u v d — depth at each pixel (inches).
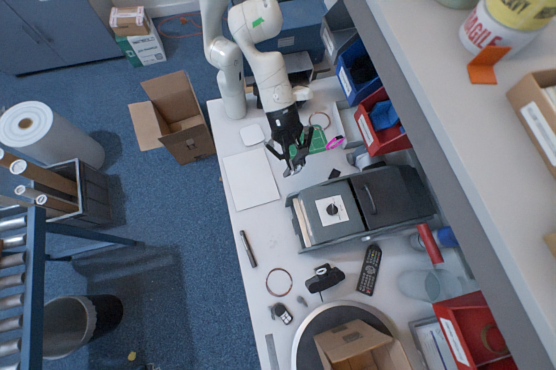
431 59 15.02
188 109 77.88
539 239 11.73
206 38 28.40
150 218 71.48
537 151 13.17
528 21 12.77
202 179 75.36
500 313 13.04
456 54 15.17
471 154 13.07
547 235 11.52
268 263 33.96
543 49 15.37
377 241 35.06
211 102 41.91
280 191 37.18
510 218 12.03
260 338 31.15
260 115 41.24
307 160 38.81
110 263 67.53
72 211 61.22
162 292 65.44
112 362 60.44
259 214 36.05
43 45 77.18
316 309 30.93
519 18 12.80
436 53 15.17
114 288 65.60
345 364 28.96
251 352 61.44
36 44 76.41
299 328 30.26
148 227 70.68
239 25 17.75
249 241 34.84
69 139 63.41
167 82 66.49
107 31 77.94
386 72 17.51
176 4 93.17
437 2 16.53
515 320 12.29
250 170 37.91
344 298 32.70
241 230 35.31
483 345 21.98
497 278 12.73
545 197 12.38
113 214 71.71
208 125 81.20
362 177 28.62
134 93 84.72
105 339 61.93
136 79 86.53
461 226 14.21
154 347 61.52
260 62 19.09
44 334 52.24
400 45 15.34
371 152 27.21
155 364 60.42
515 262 11.41
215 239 69.86
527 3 12.20
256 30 17.95
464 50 15.27
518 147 13.23
